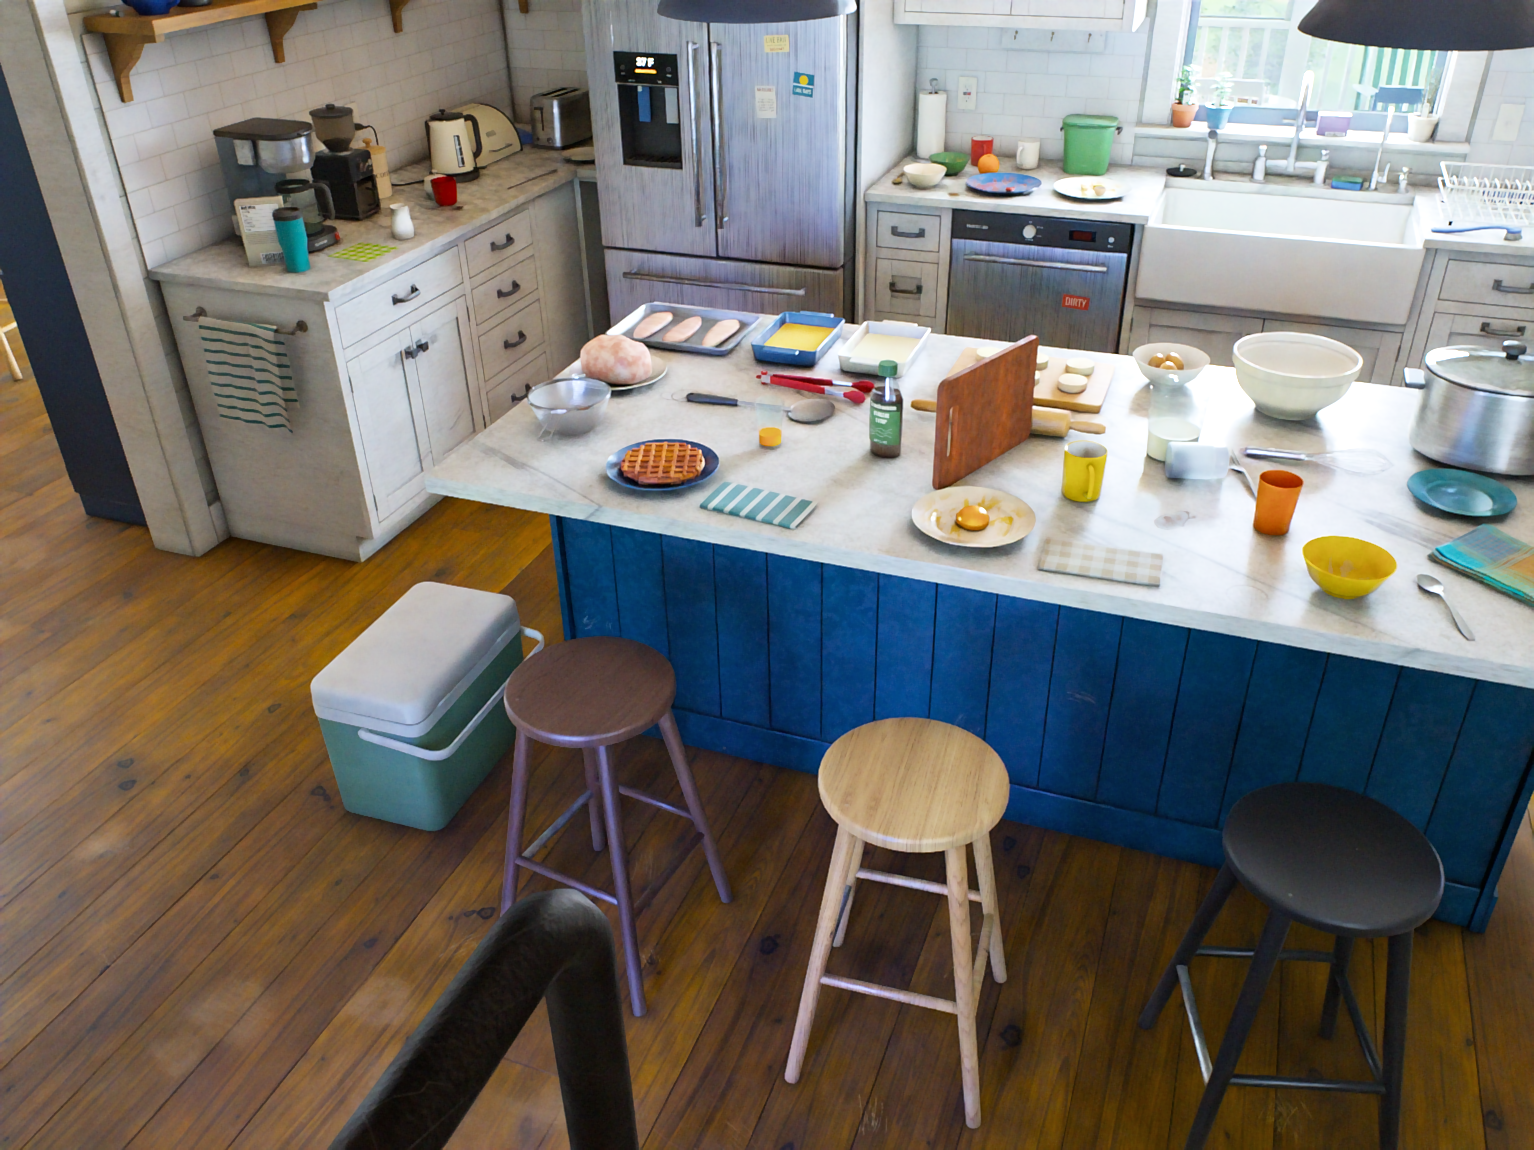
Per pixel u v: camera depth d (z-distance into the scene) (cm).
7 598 391.6
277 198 368.3
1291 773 266.4
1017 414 257.8
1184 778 276.7
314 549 411.4
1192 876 282.6
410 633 303.3
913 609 279.9
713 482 250.7
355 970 263.6
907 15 430.3
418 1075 15.4
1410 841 199.8
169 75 369.0
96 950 269.4
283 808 306.9
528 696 236.4
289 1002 256.8
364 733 285.5
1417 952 263.0
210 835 299.2
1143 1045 244.5
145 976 263.1
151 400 382.6
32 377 545.9
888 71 438.3
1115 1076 238.7
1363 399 279.8
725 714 316.3
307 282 361.6
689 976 260.8
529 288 460.4
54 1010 256.0
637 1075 240.6
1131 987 256.5
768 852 291.2
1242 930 268.9
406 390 402.9
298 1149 228.5
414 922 274.7
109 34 345.1
